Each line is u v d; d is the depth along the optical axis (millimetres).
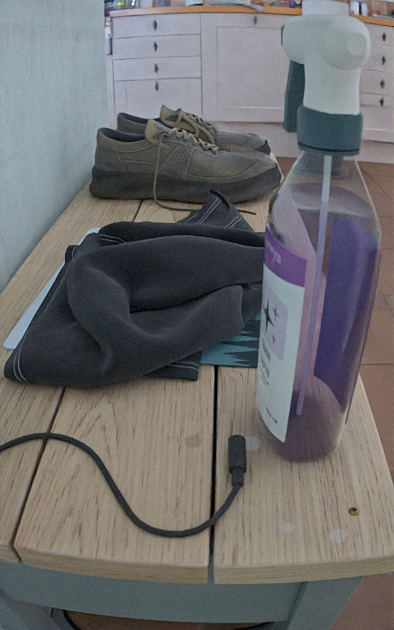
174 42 2399
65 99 743
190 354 378
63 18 677
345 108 203
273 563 233
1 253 545
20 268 544
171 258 429
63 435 315
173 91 2561
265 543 245
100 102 977
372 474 283
